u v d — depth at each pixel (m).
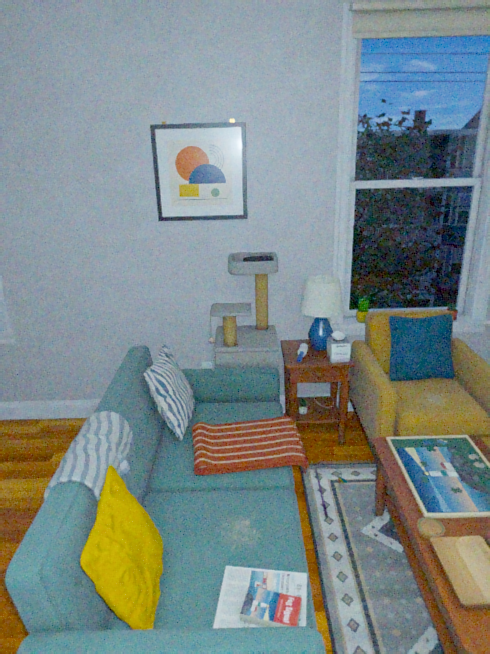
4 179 2.908
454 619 1.470
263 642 1.250
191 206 2.957
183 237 3.036
